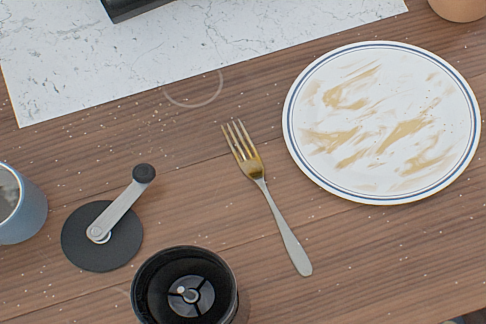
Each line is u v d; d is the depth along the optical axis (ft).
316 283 2.986
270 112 3.243
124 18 3.373
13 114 3.255
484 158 3.158
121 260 3.004
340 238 3.048
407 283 2.982
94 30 3.388
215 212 3.093
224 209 3.097
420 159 3.135
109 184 3.140
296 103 3.198
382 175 3.113
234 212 3.092
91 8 3.427
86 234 3.032
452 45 3.343
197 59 3.331
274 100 3.262
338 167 3.115
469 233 3.048
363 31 3.373
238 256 3.028
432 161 3.121
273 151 3.182
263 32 3.373
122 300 2.972
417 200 3.099
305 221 3.075
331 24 3.383
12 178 3.068
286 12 3.407
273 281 2.991
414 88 3.247
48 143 3.206
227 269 2.413
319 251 3.031
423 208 3.087
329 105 3.224
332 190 3.057
